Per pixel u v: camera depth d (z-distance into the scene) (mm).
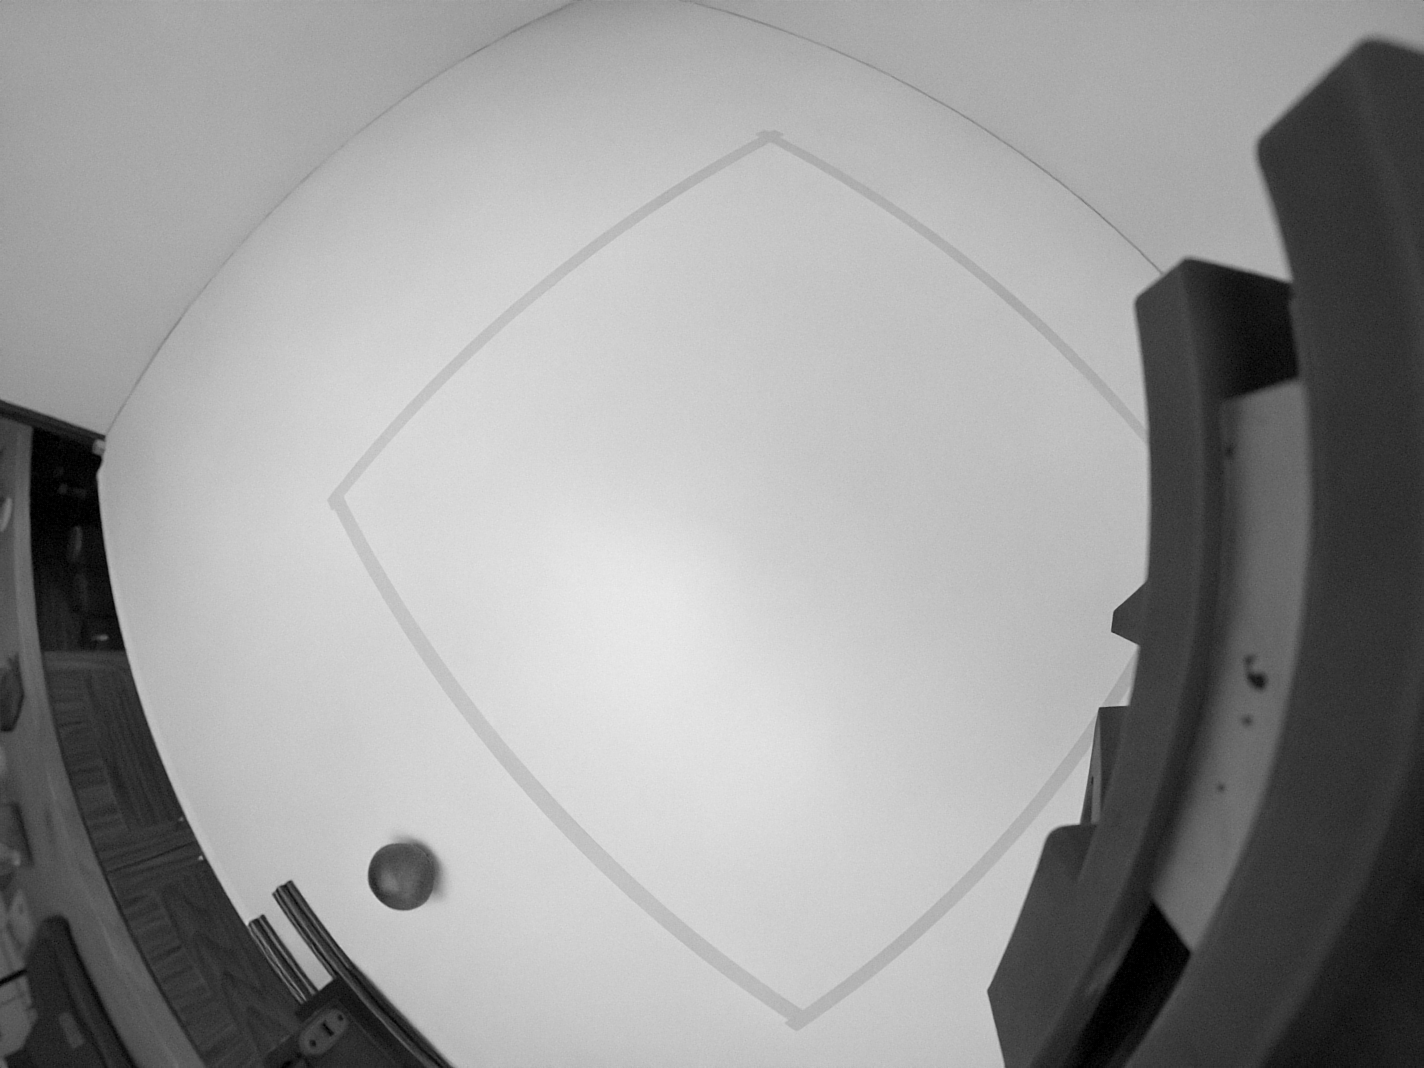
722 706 307
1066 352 348
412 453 349
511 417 350
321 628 323
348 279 396
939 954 262
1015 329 353
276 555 338
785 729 302
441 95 468
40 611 576
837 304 360
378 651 319
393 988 258
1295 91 138
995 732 295
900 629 312
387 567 331
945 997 252
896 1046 244
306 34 295
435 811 294
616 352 357
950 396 342
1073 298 360
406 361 367
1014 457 332
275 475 354
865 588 318
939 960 261
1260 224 234
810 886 280
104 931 244
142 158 243
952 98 405
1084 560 315
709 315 361
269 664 318
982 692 301
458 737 306
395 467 347
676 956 271
